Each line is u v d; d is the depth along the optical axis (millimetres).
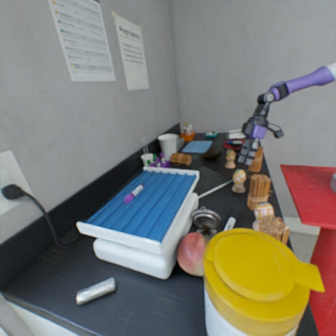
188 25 1202
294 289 188
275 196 590
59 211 497
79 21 543
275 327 170
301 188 684
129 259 367
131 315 315
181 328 292
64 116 513
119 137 754
